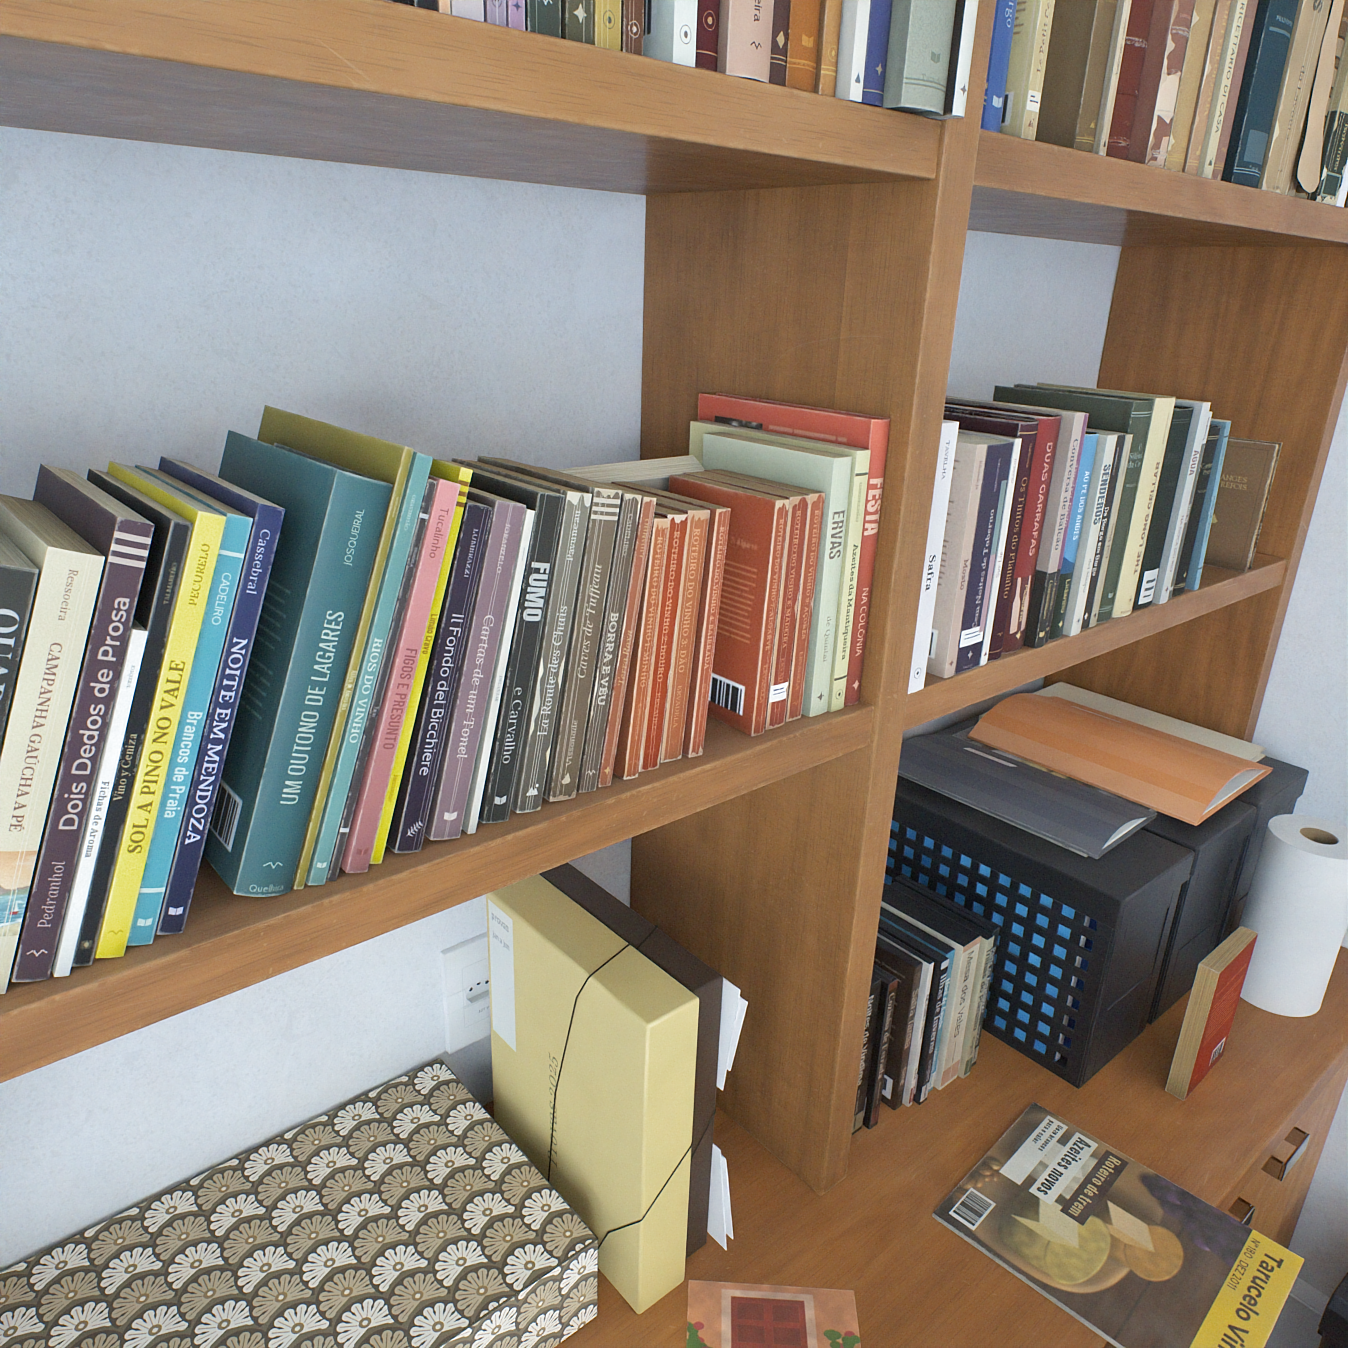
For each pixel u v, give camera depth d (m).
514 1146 0.929
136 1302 0.776
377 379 0.787
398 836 0.572
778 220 0.786
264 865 0.523
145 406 0.688
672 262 0.884
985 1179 1.026
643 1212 0.838
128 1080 0.826
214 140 0.621
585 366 0.907
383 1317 0.773
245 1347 0.747
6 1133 0.774
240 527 0.464
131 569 0.439
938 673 0.883
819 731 0.778
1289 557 1.343
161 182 0.656
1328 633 1.366
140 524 0.436
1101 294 1.428
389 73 0.434
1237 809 1.257
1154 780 1.245
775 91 0.570
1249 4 0.889
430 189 0.770
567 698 0.623
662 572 0.643
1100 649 1.056
